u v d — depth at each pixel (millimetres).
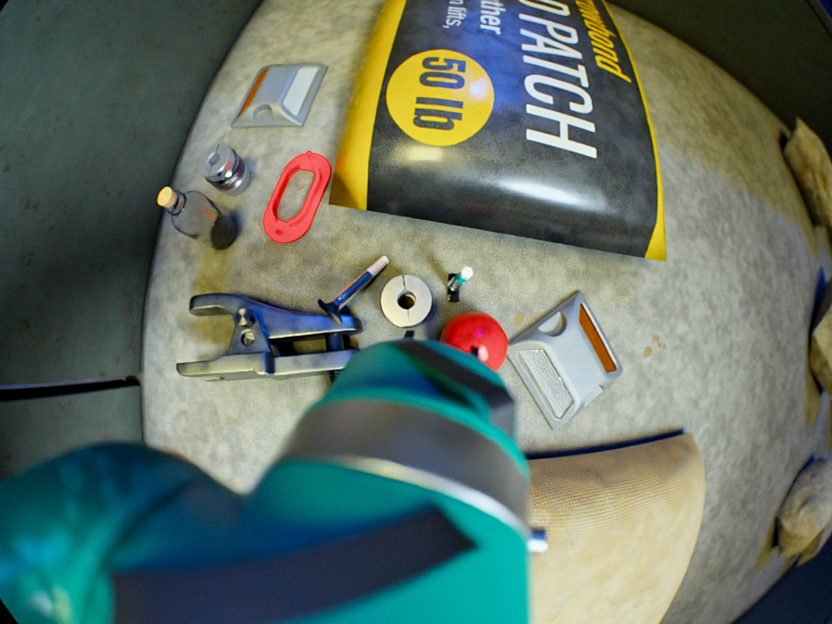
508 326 292
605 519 197
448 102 221
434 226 297
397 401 73
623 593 177
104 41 102
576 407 271
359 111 240
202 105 302
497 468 65
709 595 266
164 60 198
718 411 300
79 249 162
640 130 236
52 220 123
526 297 296
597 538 190
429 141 222
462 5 237
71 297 157
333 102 306
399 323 237
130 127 191
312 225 291
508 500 60
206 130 295
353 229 293
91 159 153
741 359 310
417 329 287
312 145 299
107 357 207
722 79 383
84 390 174
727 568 274
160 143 246
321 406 77
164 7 150
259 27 316
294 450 63
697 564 274
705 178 334
